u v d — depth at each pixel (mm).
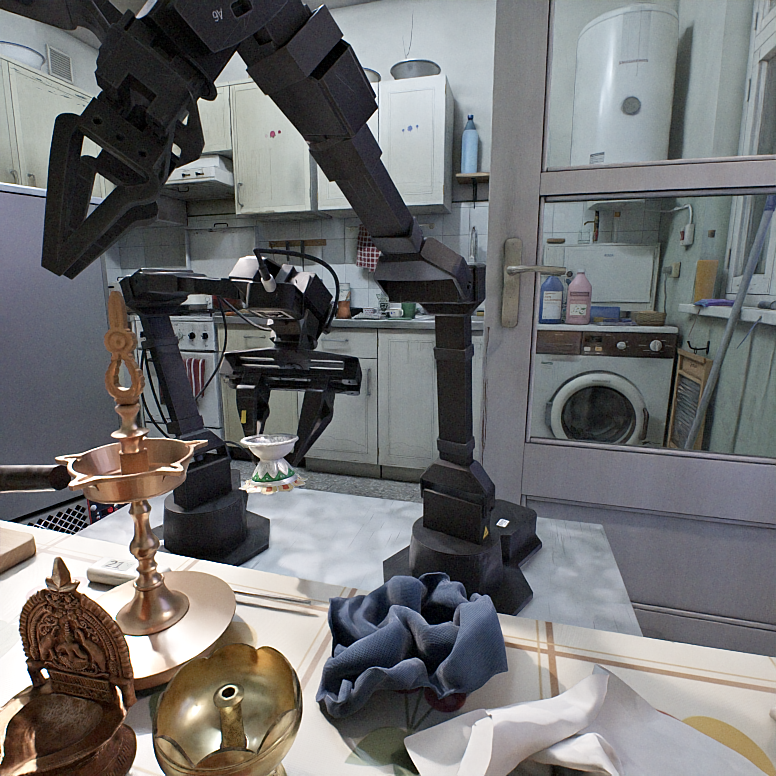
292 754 255
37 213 1270
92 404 1457
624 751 253
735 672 308
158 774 243
